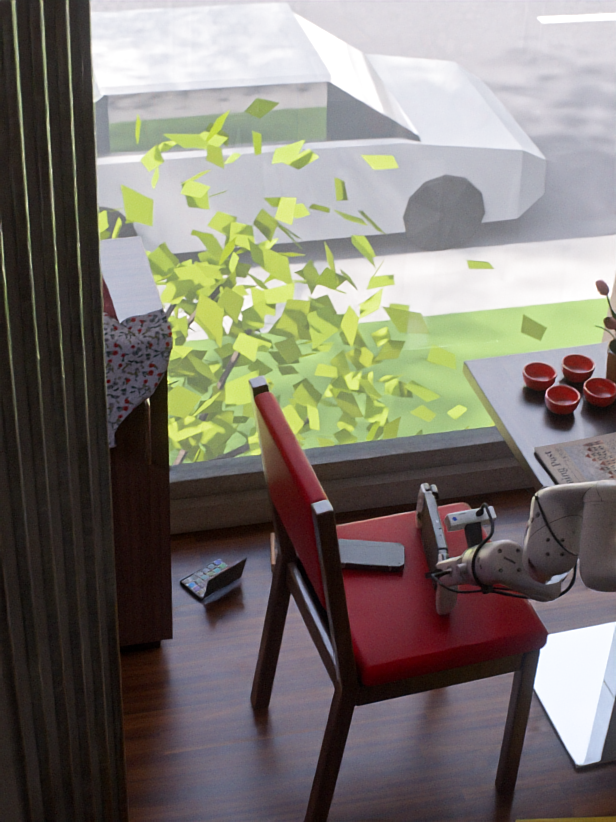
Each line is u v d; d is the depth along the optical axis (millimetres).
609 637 3678
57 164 1515
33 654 1662
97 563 1908
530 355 3318
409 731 3435
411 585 3105
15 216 1410
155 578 3397
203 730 3415
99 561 1907
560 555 2464
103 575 1922
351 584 3104
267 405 2901
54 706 1799
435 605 3061
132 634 3481
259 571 3837
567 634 3682
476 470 4060
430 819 3238
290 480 2783
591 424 3128
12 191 1395
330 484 3992
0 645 1567
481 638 2996
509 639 3001
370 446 4027
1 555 1497
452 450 4042
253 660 3593
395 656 2951
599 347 3353
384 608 3050
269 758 3358
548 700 3509
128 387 3056
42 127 1425
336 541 2696
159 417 3141
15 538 1562
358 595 3079
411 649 2966
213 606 3731
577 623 3729
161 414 3137
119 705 2063
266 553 3891
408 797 3284
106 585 1931
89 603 1866
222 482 3920
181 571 3826
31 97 1407
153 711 3453
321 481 3998
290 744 3392
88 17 1489
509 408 3162
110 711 2069
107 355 3013
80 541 1807
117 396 3059
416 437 4065
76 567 1755
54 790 1886
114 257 3268
